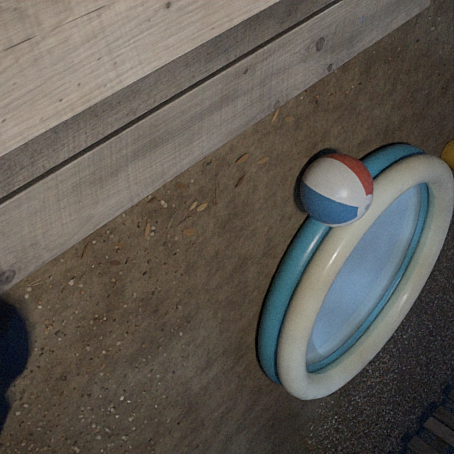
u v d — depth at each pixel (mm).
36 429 1849
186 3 447
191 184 1843
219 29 482
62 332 1745
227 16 481
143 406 2194
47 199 869
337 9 1140
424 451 4908
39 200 860
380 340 3085
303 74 1156
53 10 378
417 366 4533
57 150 844
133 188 977
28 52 378
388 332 3102
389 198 2386
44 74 393
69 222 916
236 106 1063
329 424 3713
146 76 895
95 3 396
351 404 3833
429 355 4623
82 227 938
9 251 863
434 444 4965
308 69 1160
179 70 935
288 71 1120
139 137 938
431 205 2922
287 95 1150
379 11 1239
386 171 2435
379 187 2380
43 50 385
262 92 1095
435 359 4804
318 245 2365
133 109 905
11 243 859
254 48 1045
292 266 2371
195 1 452
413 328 4048
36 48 381
